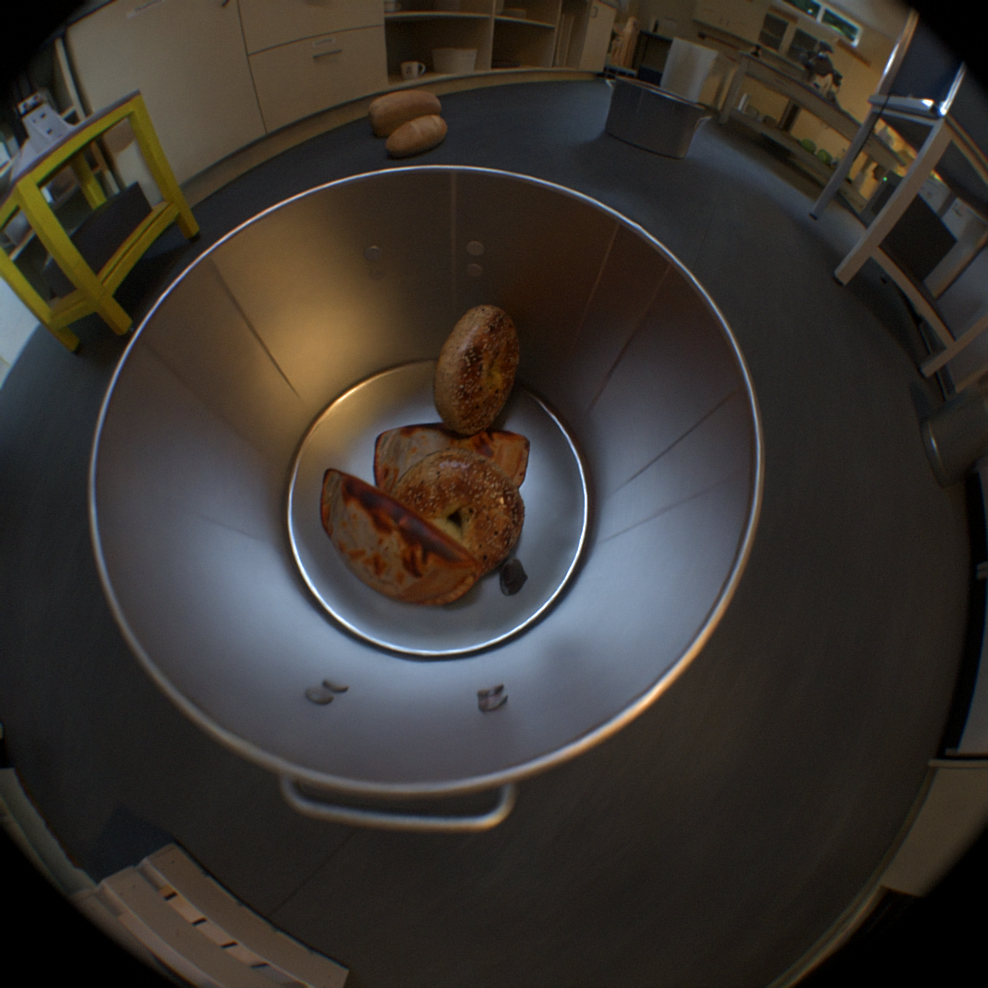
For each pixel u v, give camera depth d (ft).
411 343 1.315
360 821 0.272
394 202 0.763
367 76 2.498
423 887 0.624
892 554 1.226
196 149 1.674
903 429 1.652
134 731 0.680
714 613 0.334
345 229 0.786
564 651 0.624
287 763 0.243
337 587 1.077
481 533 1.015
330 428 1.298
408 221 0.829
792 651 1.044
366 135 2.730
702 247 2.074
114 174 1.181
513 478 1.237
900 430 1.639
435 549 0.901
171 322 0.537
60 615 0.778
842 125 3.264
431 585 0.945
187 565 0.521
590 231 0.714
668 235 2.072
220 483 0.782
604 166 2.541
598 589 0.820
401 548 0.909
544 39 4.019
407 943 0.431
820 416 1.547
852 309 2.215
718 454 0.531
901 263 1.712
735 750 0.884
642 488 0.841
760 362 1.643
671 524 0.625
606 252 0.726
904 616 1.062
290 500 1.177
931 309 1.518
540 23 3.348
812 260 2.466
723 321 0.519
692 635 0.333
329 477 1.016
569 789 0.853
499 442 1.227
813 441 1.469
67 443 1.157
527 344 1.209
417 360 1.416
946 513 1.383
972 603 1.013
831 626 1.078
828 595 1.140
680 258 1.956
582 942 0.452
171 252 1.863
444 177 0.710
